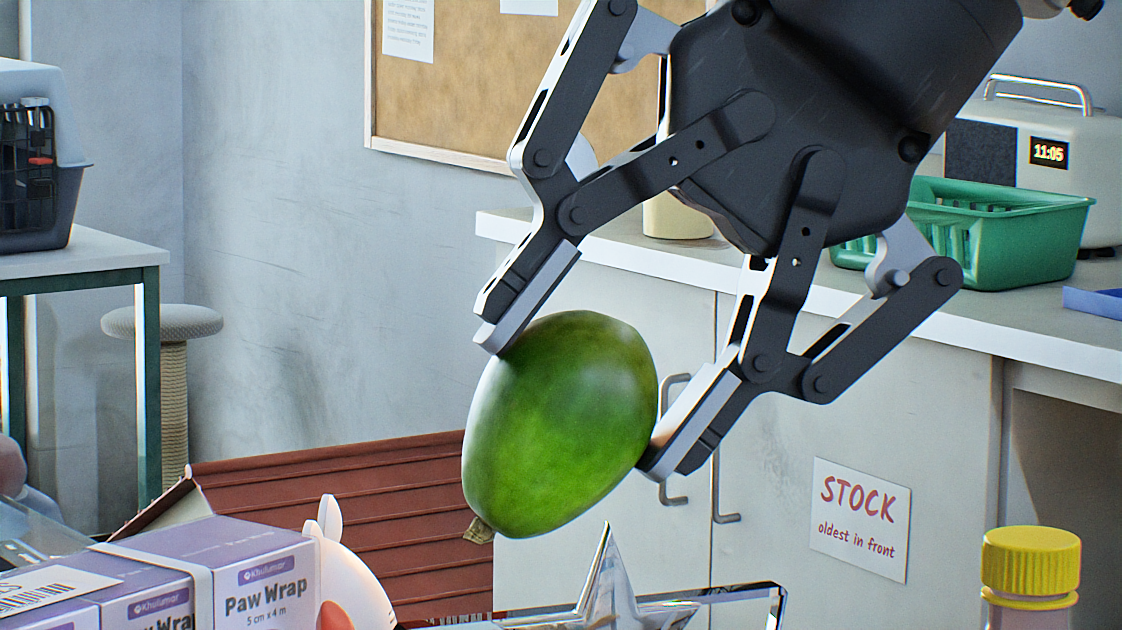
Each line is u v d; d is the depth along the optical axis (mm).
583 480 779
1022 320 2652
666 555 3142
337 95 4599
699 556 3090
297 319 4771
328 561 1344
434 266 4393
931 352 2747
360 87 4536
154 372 4367
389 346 4526
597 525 3250
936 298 798
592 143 3989
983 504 2700
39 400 4982
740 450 3014
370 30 4455
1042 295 2792
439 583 3624
